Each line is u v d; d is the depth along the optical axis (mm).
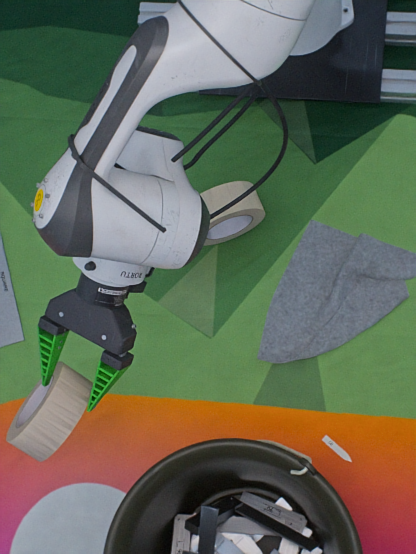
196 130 1474
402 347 1349
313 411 1341
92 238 865
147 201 883
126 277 1007
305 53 1432
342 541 1078
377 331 1359
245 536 1254
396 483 1302
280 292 1389
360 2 1445
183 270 1418
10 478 1368
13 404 1396
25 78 1534
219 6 773
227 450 1113
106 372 1057
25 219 1470
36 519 1349
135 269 1009
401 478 1303
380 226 1398
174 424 1360
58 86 1523
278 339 1371
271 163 1445
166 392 1373
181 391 1371
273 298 1388
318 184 1427
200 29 782
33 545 1340
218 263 1414
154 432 1360
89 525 1338
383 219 1401
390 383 1338
